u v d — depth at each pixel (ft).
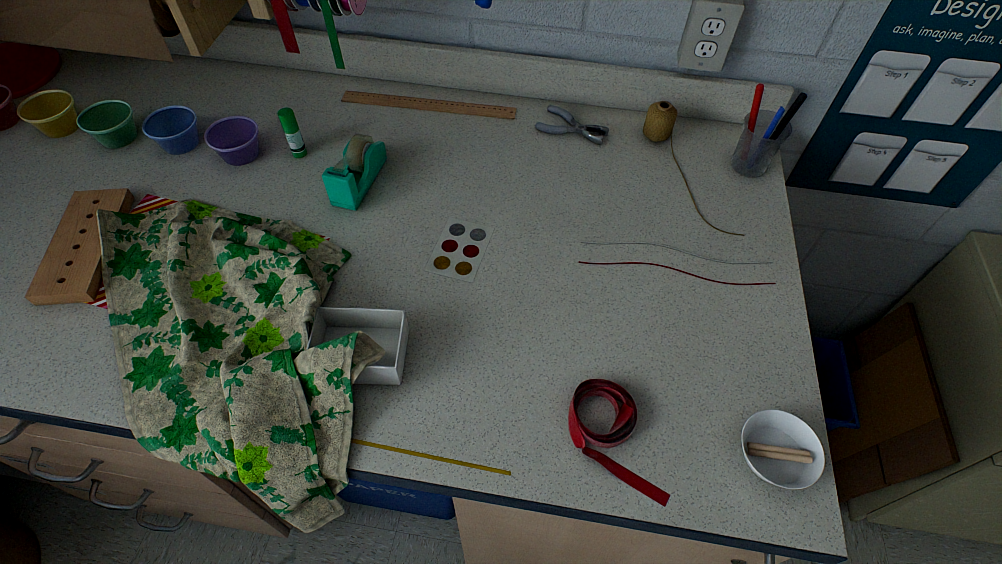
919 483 4.058
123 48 3.080
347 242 2.857
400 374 2.391
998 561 4.675
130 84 3.553
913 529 4.572
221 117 3.390
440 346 2.525
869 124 3.425
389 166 3.180
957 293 3.961
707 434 2.317
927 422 3.964
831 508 2.158
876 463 4.313
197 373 2.396
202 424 2.173
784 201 3.091
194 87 3.550
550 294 2.701
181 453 2.233
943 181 3.662
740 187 3.146
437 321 2.600
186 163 3.158
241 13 3.559
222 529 4.683
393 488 3.925
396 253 2.823
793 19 3.036
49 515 4.716
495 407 2.364
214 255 2.751
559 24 3.274
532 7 3.219
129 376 2.392
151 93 3.506
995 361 3.543
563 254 2.843
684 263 2.828
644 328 2.603
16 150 3.187
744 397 2.416
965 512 4.112
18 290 2.647
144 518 4.719
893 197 3.830
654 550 2.753
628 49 3.327
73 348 2.479
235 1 3.327
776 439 2.301
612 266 2.807
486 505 2.597
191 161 3.168
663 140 3.293
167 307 2.595
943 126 3.356
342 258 2.781
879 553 4.690
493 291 2.704
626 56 3.365
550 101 3.548
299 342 2.419
